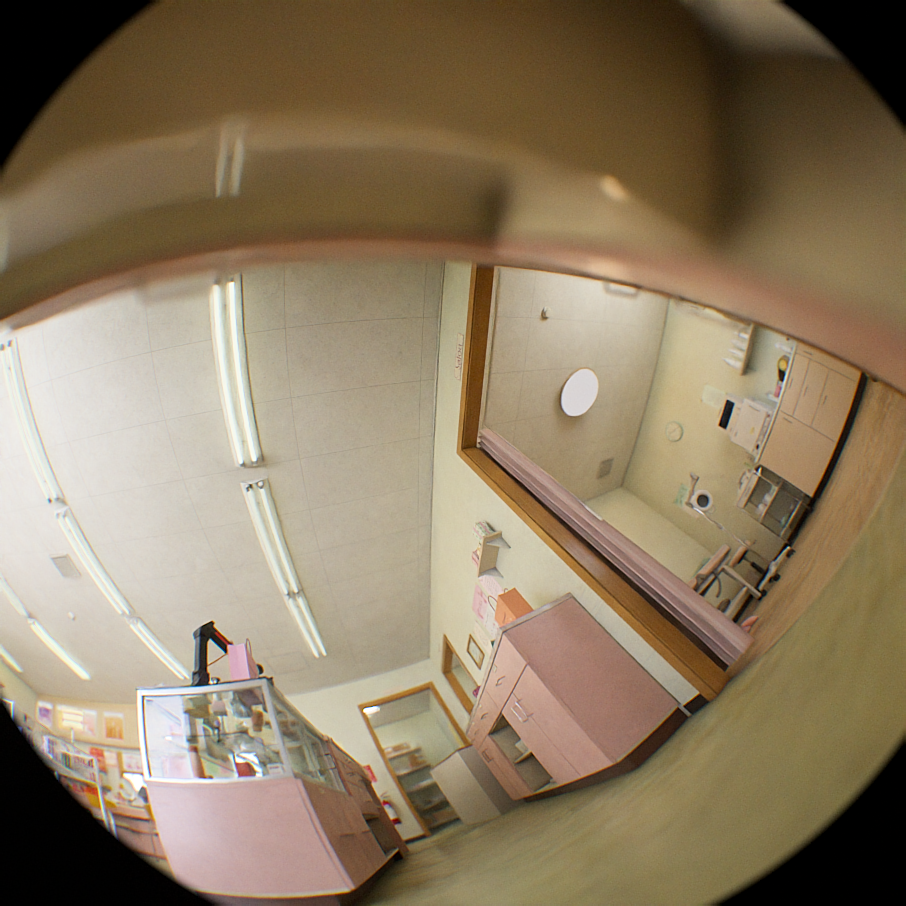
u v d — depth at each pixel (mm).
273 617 2767
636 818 332
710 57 93
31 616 1085
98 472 1468
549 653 1278
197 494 1978
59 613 1361
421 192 327
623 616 1271
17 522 990
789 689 329
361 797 1148
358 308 2066
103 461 1475
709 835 125
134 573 1840
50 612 1279
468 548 2552
